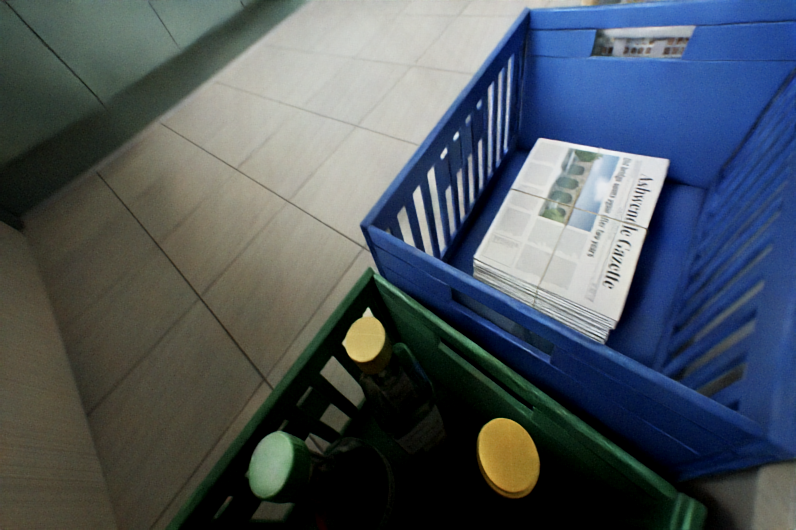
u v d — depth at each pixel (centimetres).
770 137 38.2
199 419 57.1
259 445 19.3
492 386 31.8
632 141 54.4
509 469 15.3
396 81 102.5
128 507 52.4
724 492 25.7
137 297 80.2
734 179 43.0
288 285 68.4
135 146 132.8
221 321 68.3
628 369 21.8
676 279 46.4
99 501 52.4
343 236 71.8
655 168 49.1
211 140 117.0
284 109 114.1
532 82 58.3
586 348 23.2
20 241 106.9
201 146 116.6
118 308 79.9
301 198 83.5
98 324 78.7
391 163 80.8
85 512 49.4
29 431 53.3
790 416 18.5
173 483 52.3
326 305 62.7
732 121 45.5
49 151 119.4
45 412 58.4
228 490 30.1
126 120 131.7
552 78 55.7
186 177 107.1
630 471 21.6
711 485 27.4
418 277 35.1
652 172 48.8
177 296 76.4
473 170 55.6
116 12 116.2
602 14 46.2
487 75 47.1
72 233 106.6
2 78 103.5
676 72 45.5
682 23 42.2
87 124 124.0
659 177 48.1
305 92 116.9
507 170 66.9
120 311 79.1
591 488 29.9
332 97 108.9
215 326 67.9
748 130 45.2
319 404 37.9
